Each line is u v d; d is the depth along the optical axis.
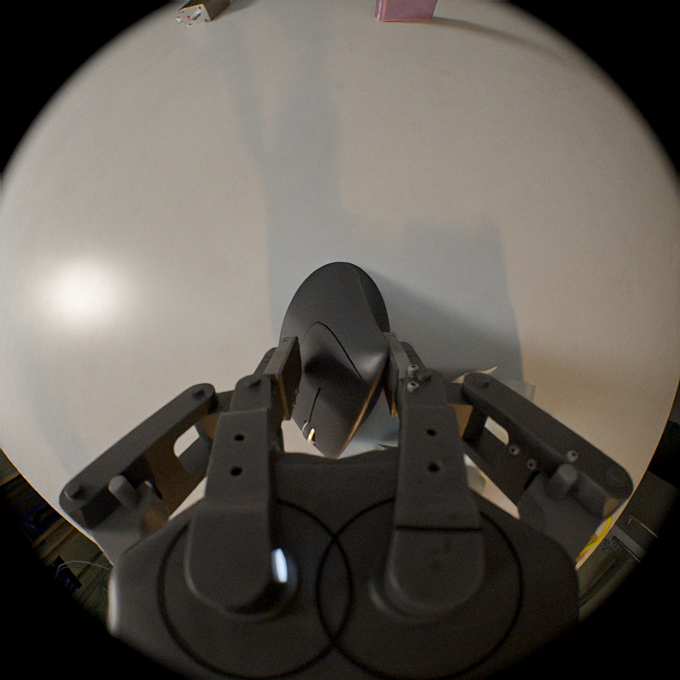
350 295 0.128
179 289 0.156
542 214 0.147
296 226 0.151
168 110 0.133
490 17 0.104
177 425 0.055
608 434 0.176
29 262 0.148
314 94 0.135
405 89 0.134
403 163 0.144
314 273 0.153
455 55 0.124
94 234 0.148
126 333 0.160
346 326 0.111
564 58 0.107
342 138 0.142
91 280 0.154
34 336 0.161
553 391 0.167
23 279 0.151
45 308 0.156
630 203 0.138
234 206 0.149
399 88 0.134
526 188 0.144
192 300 0.157
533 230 0.149
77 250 0.149
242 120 0.138
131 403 0.169
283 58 0.127
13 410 0.179
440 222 0.150
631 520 0.374
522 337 0.160
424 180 0.146
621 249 0.147
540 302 0.157
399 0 0.088
